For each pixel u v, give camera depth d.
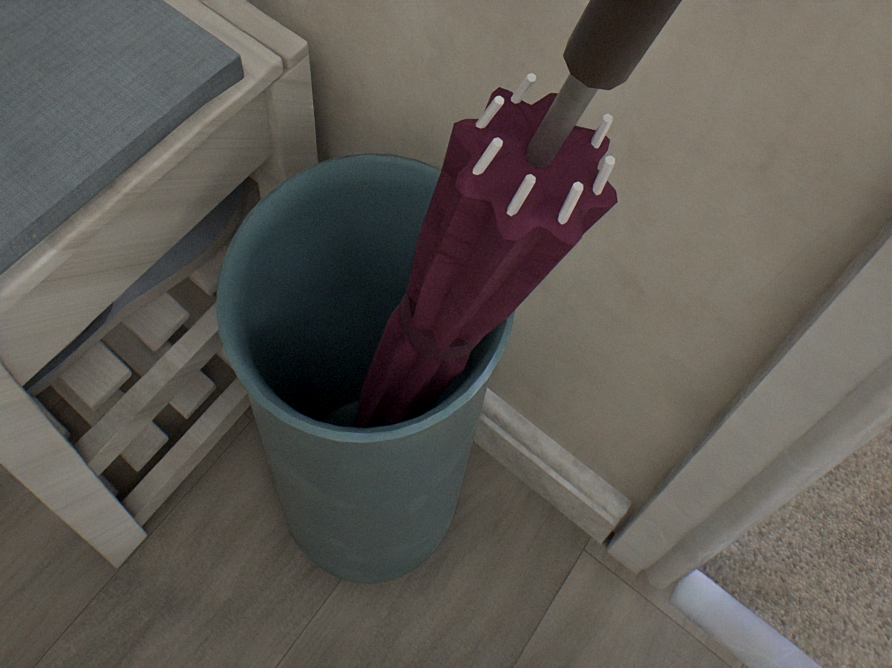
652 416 0.619
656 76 0.412
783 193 0.406
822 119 0.365
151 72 0.514
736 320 0.488
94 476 0.633
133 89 0.506
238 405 0.818
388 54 0.555
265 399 0.457
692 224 0.462
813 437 0.484
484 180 0.310
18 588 0.744
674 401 0.586
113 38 0.529
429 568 0.774
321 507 0.584
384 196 0.574
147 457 0.780
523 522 0.803
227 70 0.525
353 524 0.600
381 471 0.508
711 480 0.581
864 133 0.356
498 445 0.810
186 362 0.680
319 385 0.775
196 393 0.816
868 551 0.802
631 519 0.725
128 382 0.861
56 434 0.559
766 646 0.748
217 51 0.527
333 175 0.553
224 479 0.811
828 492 0.833
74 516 0.638
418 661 0.729
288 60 0.565
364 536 0.626
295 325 0.655
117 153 0.479
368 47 0.565
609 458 0.709
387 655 0.730
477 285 0.351
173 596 0.748
